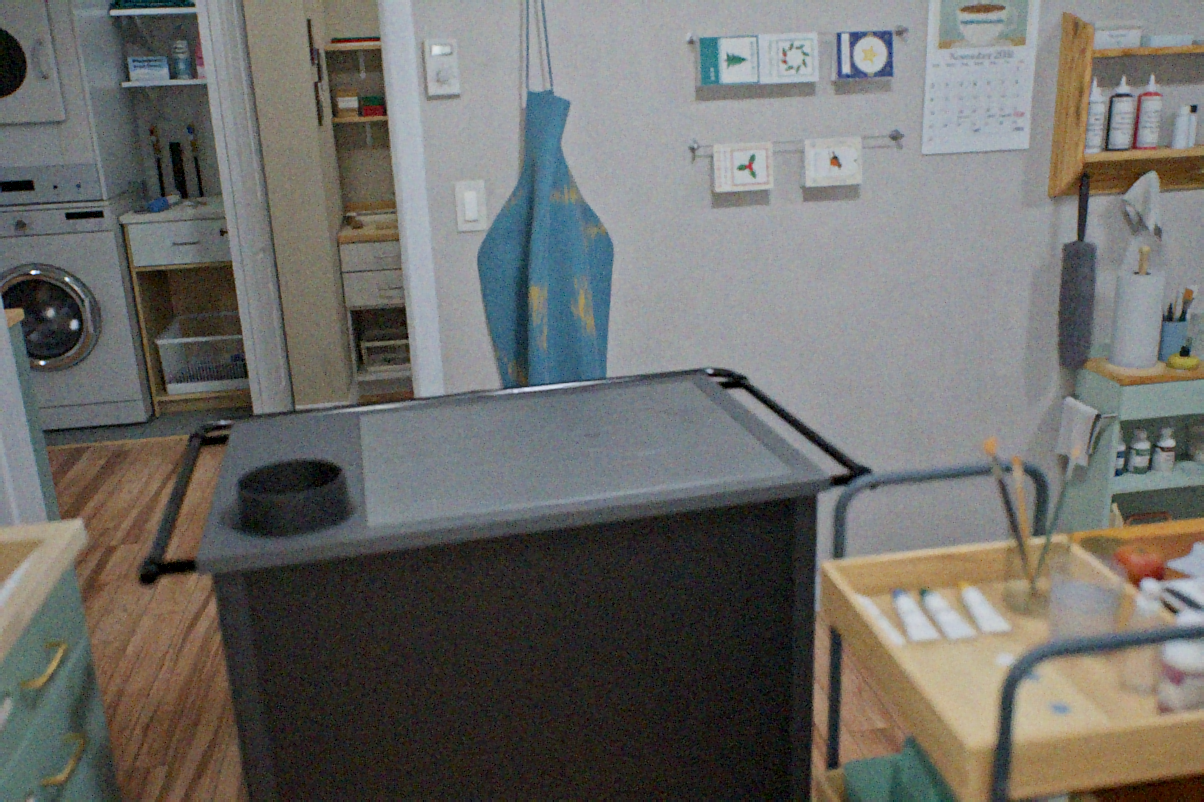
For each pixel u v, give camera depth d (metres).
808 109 2.586
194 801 2.303
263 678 1.508
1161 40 2.562
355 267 4.857
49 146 4.390
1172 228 2.824
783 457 1.697
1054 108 2.679
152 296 4.948
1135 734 1.086
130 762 2.442
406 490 1.627
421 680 1.565
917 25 2.567
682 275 2.657
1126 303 2.698
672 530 1.590
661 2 2.463
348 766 1.577
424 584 1.523
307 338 4.576
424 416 1.964
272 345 4.380
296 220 4.430
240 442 1.867
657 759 1.699
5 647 1.279
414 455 1.771
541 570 1.559
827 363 2.784
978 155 2.684
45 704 1.418
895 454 2.891
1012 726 1.036
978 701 1.220
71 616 1.533
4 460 2.398
